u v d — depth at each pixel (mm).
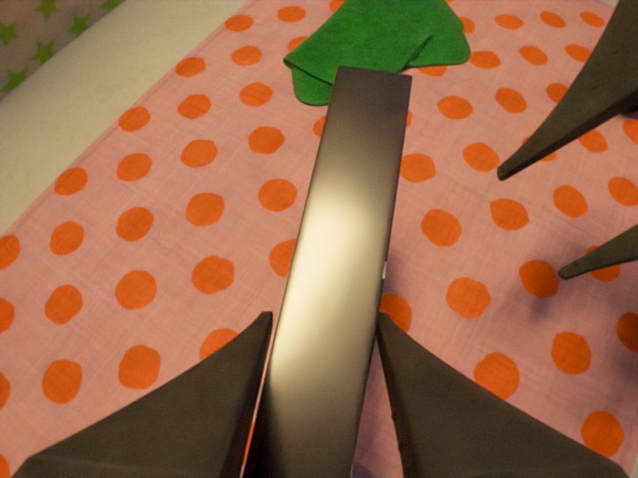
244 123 359
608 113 146
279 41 409
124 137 357
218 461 80
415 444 86
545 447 81
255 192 327
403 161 337
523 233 306
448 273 293
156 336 276
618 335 268
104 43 422
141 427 88
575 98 149
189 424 90
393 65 376
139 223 316
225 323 278
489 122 355
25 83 400
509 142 346
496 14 429
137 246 307
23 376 263
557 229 306
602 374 257
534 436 84
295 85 375
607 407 247
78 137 361
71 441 82
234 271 296
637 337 267
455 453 81
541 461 77
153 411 94
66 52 419
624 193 321
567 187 323
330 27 395
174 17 437
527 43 405
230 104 370
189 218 317
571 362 261
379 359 267
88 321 281
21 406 254
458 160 336
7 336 276
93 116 372
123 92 385
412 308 282
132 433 86
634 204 316
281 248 303
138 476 74
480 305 282
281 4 439
